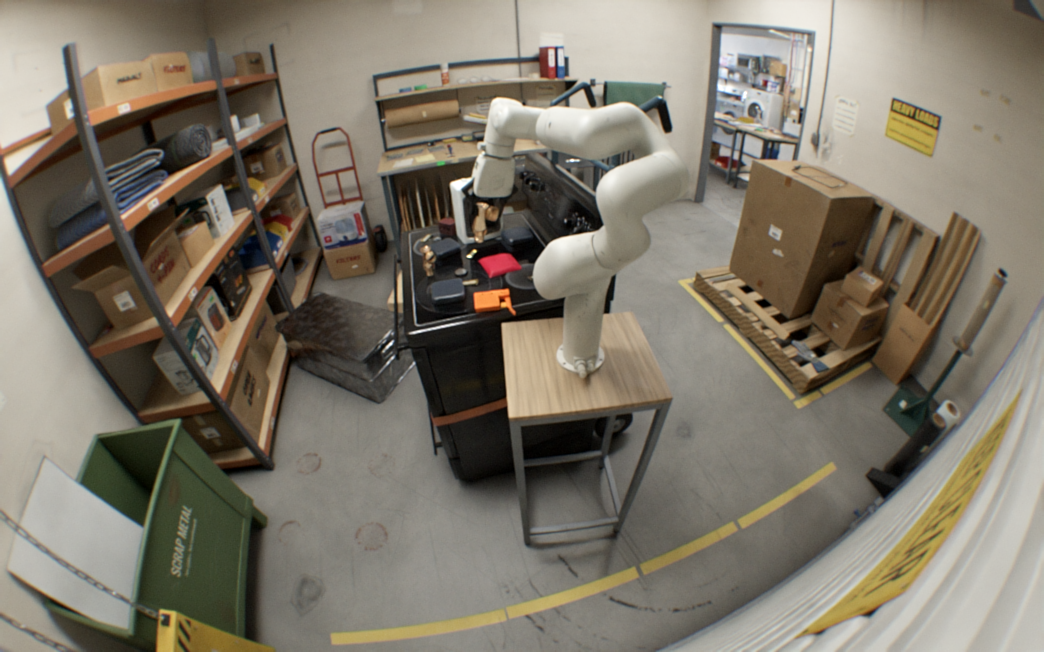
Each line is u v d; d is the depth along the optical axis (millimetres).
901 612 112
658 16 2897
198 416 1456
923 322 1598
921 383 1821
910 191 1669
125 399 1171
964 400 1435
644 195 537
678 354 2277
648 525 1471
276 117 2633
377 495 1628
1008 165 849
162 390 1390
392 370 2117
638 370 976
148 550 664
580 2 2706
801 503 1420
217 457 1601
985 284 1219
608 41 2997
